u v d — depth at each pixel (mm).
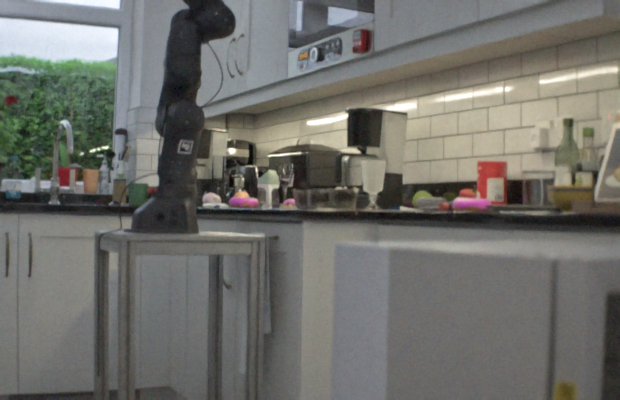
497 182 2331
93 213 3232
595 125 2111
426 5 2210
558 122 2224
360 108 2658
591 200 1713
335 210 2313
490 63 2506
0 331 3027
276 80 3063
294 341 2324
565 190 1856
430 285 1052
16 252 3064
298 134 3681
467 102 2606
